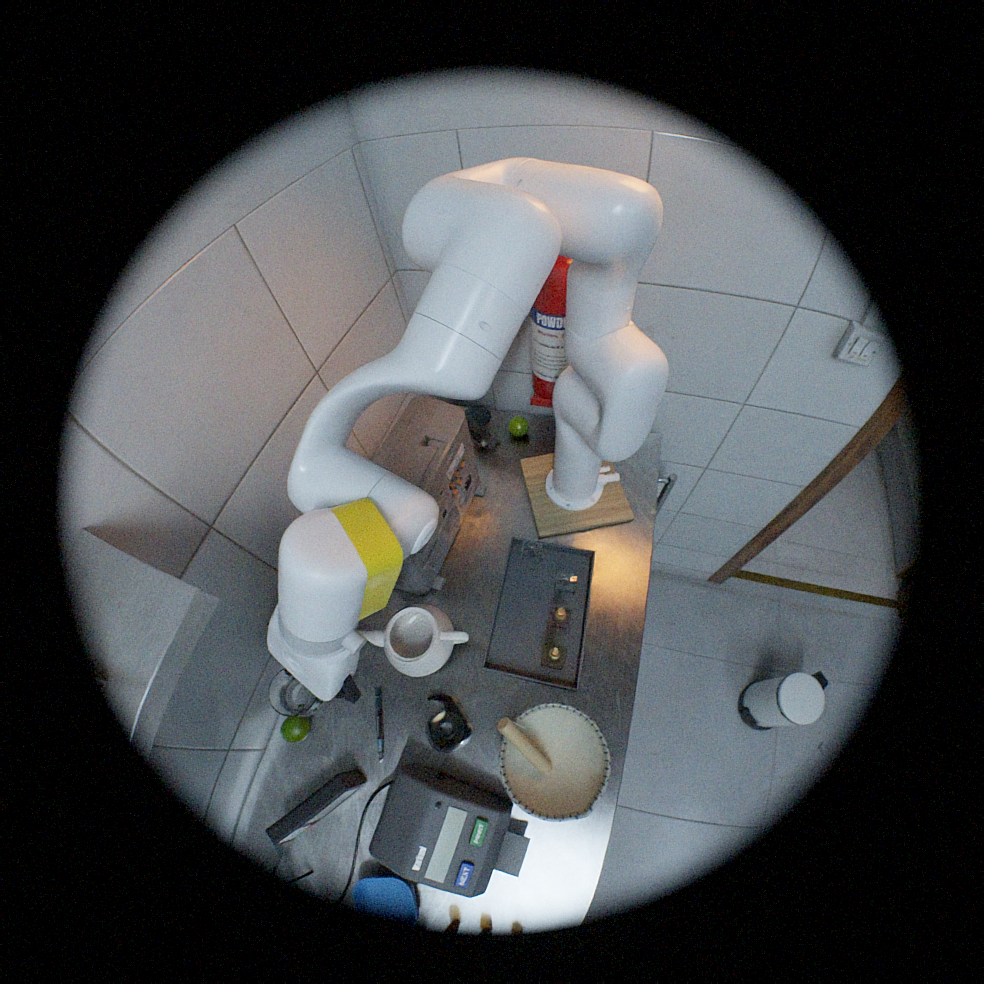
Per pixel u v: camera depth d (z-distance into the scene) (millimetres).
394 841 458
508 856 487
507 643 692
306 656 340
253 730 603
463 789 533
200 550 465
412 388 302
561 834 530
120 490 351
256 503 546
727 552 1347
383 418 844
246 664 573
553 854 516
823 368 660
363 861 529
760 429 841
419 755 612
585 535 790
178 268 355
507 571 763
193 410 420
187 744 466
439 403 706
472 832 458
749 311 627
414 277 776
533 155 525
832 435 780
